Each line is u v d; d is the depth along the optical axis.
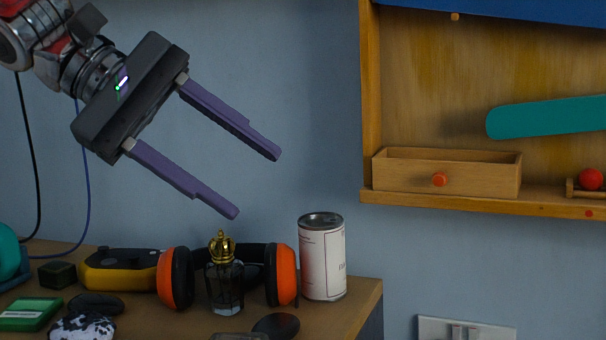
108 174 1.228
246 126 0.682
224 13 1.055
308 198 1.089
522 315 1.009
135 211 1.229
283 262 0.944
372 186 0.947
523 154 0.928
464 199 0.898
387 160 0.928
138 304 1.006
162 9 1.094
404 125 0.979
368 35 0.908
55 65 0.650
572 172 0.910
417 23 0.933
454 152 0.954
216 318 0.952
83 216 1.279
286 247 0.967
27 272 1.104
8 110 1.276
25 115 1.209
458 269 1.026
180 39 1.096
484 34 0.904
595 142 0.889
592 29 0.854
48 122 1.247
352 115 1.022
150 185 1.200
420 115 0.967
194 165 1.153
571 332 0.988
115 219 1.251
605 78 0.864
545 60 0.884
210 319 0.950
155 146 1.173
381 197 0.941
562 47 0.872
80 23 0.595
